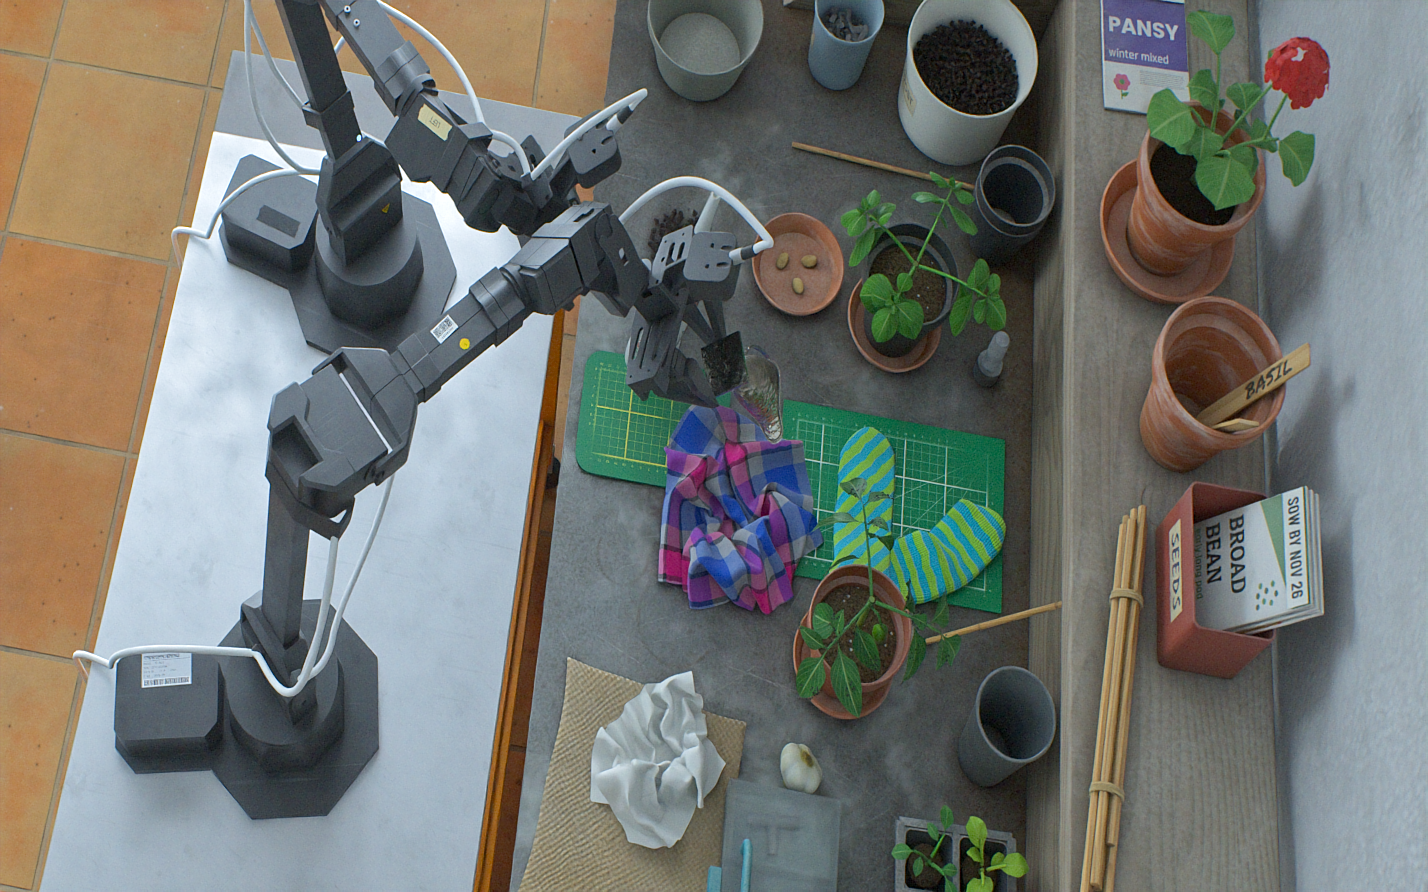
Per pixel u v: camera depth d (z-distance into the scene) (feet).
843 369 6.102
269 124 6.504
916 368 6.110
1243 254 4.328
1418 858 3.267
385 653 5.782
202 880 5.502
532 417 6.100
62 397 9.168
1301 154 3.853
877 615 5.254
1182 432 3.882
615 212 6.307
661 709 5.575
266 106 6.532
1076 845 3.790
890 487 5.901
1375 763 3.480
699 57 6.539
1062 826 3.844
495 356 6.182
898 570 5.788
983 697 5.444
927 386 6.086
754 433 5.975
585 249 4.748
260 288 6.258
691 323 5.251
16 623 8.719
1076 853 3.784
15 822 8.364
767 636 5.746
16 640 8.688
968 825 5.259
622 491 5.919
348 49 9.988
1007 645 5.753
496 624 5.826
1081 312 4.259
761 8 6.362
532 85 9.928
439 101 4.964
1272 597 3.724
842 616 5.090
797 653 5.672
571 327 9.382
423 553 5.911
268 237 6.126
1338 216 3.959
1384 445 3.607
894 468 5.937
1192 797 3.834
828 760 5.601
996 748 5.607
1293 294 4.155
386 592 5.858
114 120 9.783
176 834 5.552
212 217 6.186
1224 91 4.499
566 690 5.654
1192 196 4.092
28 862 8.298
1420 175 3.582
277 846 5.546
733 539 5.774
